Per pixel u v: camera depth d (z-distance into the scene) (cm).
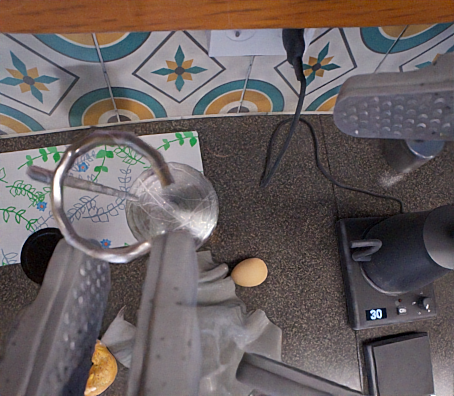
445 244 38.0
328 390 9.6
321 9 13.3
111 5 12.0
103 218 48.5
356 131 12.2
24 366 6.8
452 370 57.0
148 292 7.8
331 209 53.1
